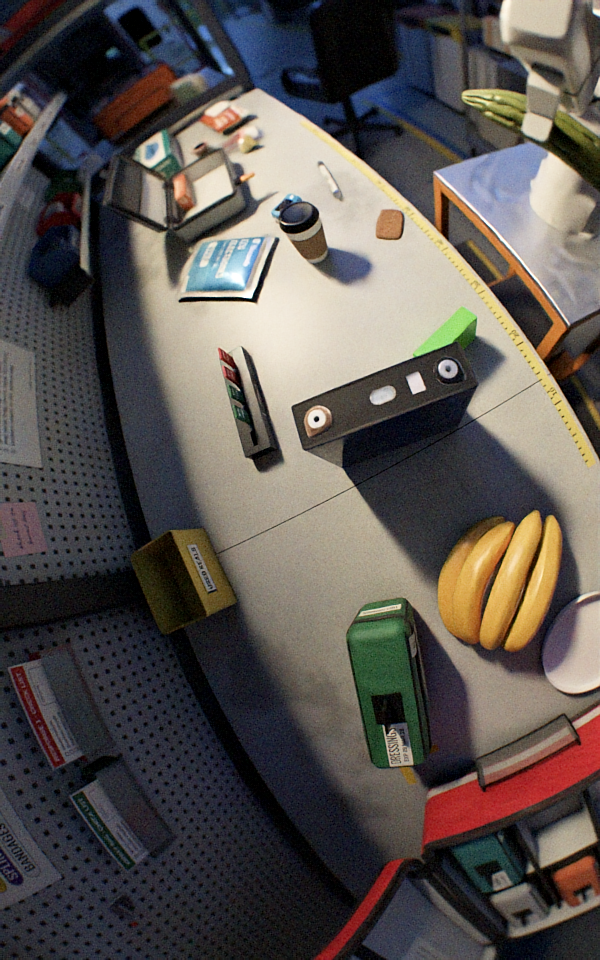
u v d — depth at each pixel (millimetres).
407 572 425
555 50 62
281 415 521
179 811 284
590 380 1133
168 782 312
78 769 225
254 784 485
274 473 507
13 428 412
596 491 362
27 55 329
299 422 328
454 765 337
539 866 156
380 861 307
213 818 313
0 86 360
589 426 1105
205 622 497
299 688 433
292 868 312
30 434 442
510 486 404
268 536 492
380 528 447
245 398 515
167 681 449
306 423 324
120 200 524
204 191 683
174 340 620
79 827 161
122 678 380
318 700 421
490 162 557
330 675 425
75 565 422
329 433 317
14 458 395
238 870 250
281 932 160
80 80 3167
